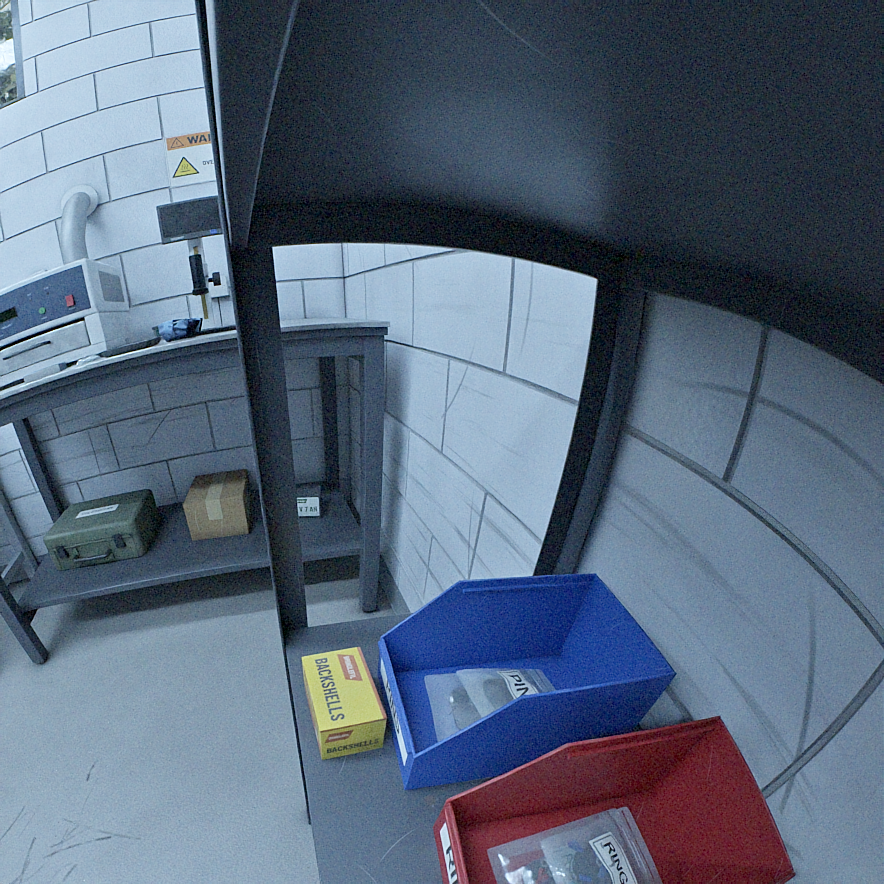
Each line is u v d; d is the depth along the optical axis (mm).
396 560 1250
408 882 297
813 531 148
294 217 204
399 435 999
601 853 247
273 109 67
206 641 1332
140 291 1045
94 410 1318
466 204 178
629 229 132
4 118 390
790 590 180
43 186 674
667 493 291
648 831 284
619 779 283
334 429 1442
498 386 523
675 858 261
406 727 332
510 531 598
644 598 352
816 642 160
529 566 565
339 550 1239
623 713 294
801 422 128
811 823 156
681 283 163
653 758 261
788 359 115
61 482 1495
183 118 596
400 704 349
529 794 285
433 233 214
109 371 736
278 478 373
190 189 810
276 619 1376
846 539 118
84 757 1053
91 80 380
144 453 1478
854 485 99
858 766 117
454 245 220
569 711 283
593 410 334
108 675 1265
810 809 160
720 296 135
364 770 371
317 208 199
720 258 100
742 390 171
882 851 79
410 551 1105
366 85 50
